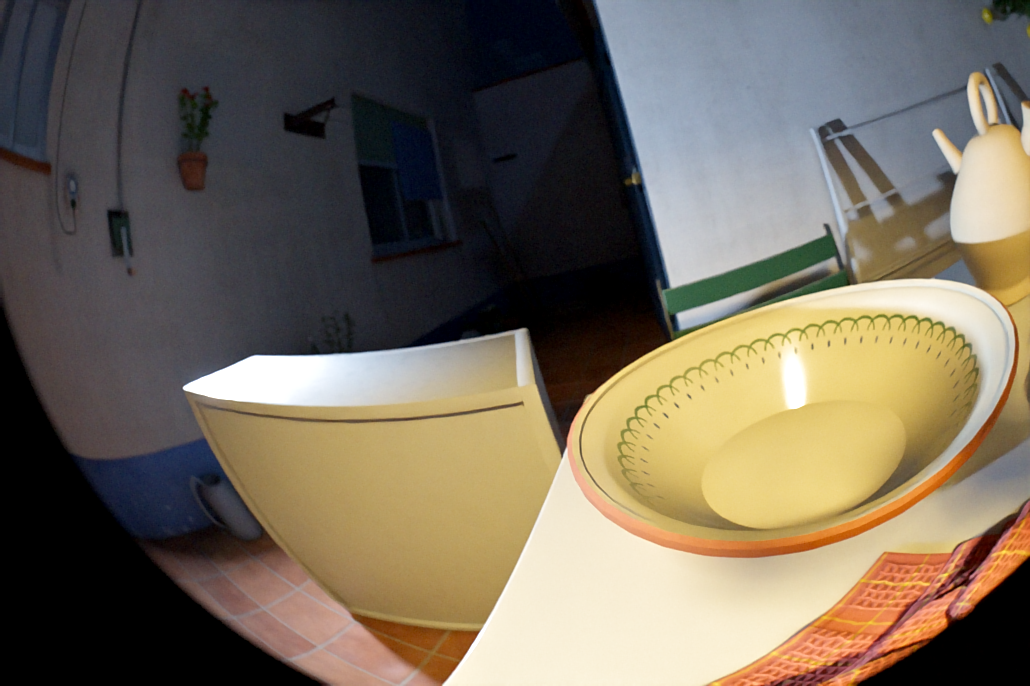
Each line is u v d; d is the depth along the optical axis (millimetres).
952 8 1052
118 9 643
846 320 342
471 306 3284
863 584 55
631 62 1202
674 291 834
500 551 424
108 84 620
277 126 1693
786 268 828
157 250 782
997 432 103
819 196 1066
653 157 1156
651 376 353
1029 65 946
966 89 993
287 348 1306
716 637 62
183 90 981
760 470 235
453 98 4195
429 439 472
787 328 380
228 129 1339
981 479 72
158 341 617
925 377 209
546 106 4663
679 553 167
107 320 386
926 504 95
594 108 4579
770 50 1146
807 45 1130
